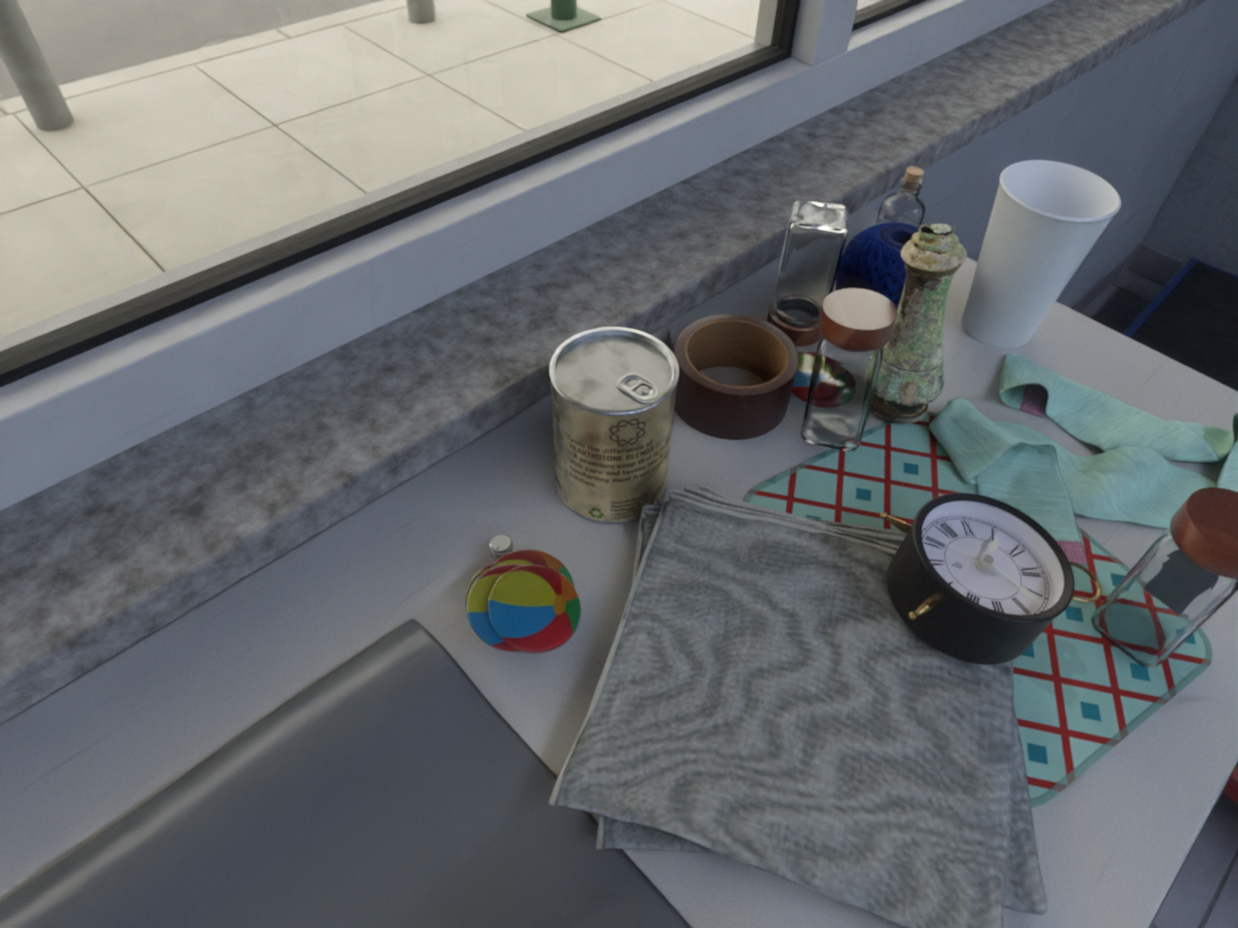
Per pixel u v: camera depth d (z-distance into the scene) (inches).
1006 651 18.80
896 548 21.64
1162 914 47.19
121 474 20.61
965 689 18.97
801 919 16.24
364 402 22.64
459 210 25.05
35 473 19.81
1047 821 17.69
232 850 16.23
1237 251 82.41
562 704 19.07
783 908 16.36
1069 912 16.51
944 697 18.80
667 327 28.47
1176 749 18.88
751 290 30.07
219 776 17.09
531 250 27.58
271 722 18.06
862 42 34.93
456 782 17.59
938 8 37.93
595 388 20.24
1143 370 27.85
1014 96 37.35
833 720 18.23
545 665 19.72
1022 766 18.13
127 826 16.46
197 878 15.87
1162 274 88.34
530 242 27.33
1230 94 76.48
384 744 17.75
